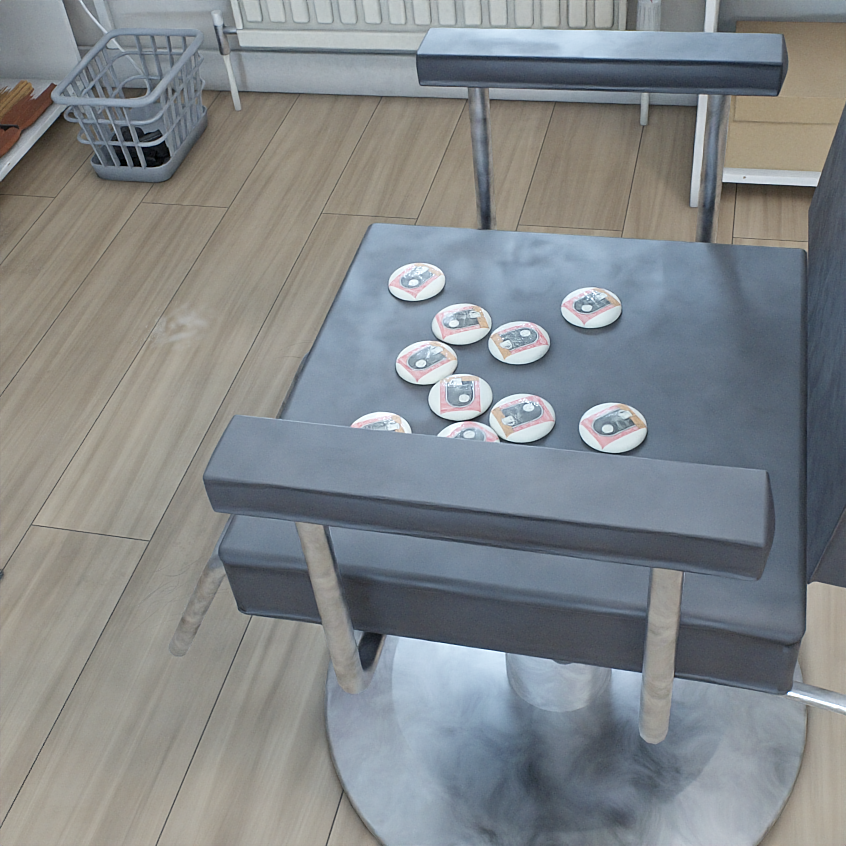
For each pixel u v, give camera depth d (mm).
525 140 2257
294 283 1988
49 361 1897
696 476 676
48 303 2016
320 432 734
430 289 1124
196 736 1353
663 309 1078
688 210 2031
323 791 1286
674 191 2078
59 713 1395
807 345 1028
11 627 1499
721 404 978
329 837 1245
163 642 1457
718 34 1074
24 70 2480
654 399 991
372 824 1236
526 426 971
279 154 2311
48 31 2394
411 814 1232
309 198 2181
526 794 1224
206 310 1956
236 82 2508
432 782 1249
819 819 1207
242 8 2297
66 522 1626
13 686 1431
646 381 1008
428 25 2225
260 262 2043
